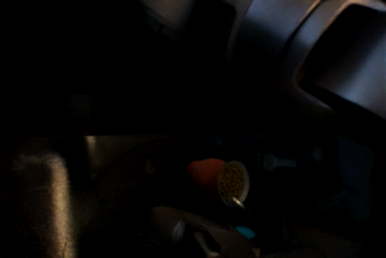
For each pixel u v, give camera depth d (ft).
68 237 1.001
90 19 3.646
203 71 5.214
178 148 1.437
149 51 4.319
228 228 0.411
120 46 3.936
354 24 0.311
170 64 4.612
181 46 0.498
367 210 5.327
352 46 0.295
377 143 0.317
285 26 0.326
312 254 0.358
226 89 5.692
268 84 0.397
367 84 0.270
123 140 1.205
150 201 1.277
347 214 2.877
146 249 1.235
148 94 4.215
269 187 2.067
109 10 3.865
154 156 1.319
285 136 2.343
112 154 1.160
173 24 0.451
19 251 0.889
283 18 0.328
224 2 0.366
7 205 0.878
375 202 5.207
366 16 0.298
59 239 0.979
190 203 1.460
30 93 3.036
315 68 0.341
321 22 0.300
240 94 6.050
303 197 2.482
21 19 3.047
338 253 0.350
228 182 1.205
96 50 3.660
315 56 0.453
